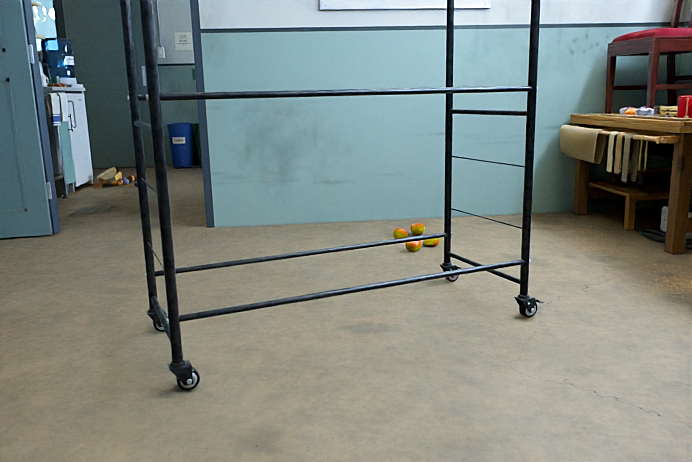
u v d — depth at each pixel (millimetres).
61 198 5045
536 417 1505
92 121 7003
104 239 3530
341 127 3728
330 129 3724
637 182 3510
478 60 3723
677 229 2898
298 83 3648
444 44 3683
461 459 1341
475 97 3769
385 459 1347
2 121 3451
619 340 1950
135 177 5924
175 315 1628
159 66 7046
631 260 2845
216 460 1359
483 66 3734
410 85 3715
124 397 1655
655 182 3780
